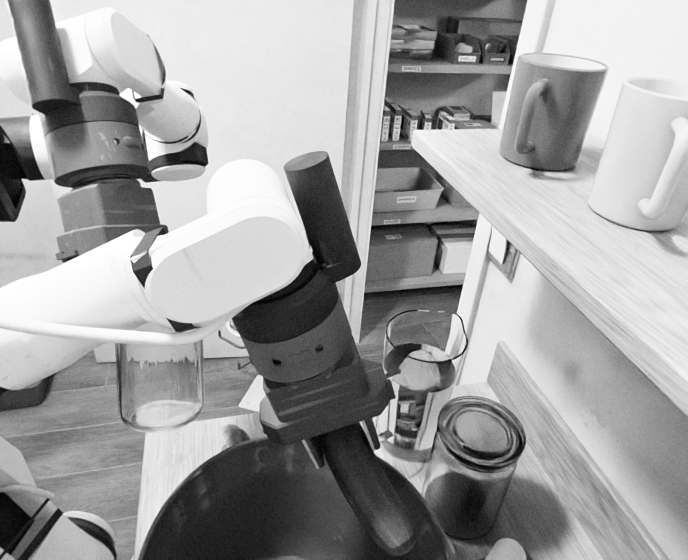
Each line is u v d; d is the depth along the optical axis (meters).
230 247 0.327
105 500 1.600
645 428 0.573
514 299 0.811
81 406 1.907
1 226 1.894
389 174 2.495
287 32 1.528
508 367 0.820
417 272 2.527
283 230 0.331
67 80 0.461
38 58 0.444
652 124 0.363
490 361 0.899
